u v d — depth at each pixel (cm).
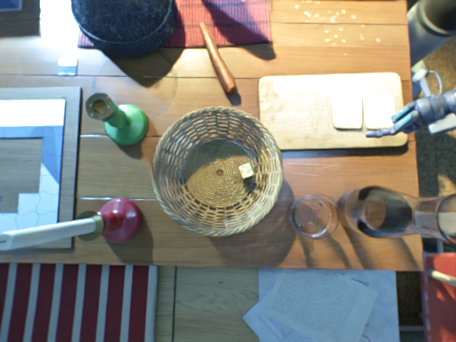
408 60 54.1
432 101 34.4
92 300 72.4
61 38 54.9
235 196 50.8
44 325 71.6
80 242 49.8
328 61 54.1
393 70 53.8
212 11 55.3
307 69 53.9
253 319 75.1
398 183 51.0
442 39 73.0
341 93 50.9
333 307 75.4
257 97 53.2
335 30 54.9
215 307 75.7
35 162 51.3
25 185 50.7
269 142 46.0
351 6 55.6
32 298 72.8
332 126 50.8
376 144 50.3
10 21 55.4
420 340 105.0
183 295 76.2
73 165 51.2
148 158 51.7
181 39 54.4
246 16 55.1
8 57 54.4
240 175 50.8
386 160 51.6
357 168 51.4
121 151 51.9
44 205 50.0
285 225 50.1
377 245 49.6
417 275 120.8
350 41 54.6
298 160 51.6
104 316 71.8
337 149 51.8
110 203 49.2
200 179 50.8
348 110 50.5
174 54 54.4
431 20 70.1
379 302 75.7
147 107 53.0
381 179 51.1
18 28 55.2
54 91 53.0
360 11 55.5
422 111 34.9
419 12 71.4
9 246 24.9
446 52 134.0
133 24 47.4
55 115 52.2
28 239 26.8
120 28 47.4
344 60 54.1
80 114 52.9
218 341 74.6
